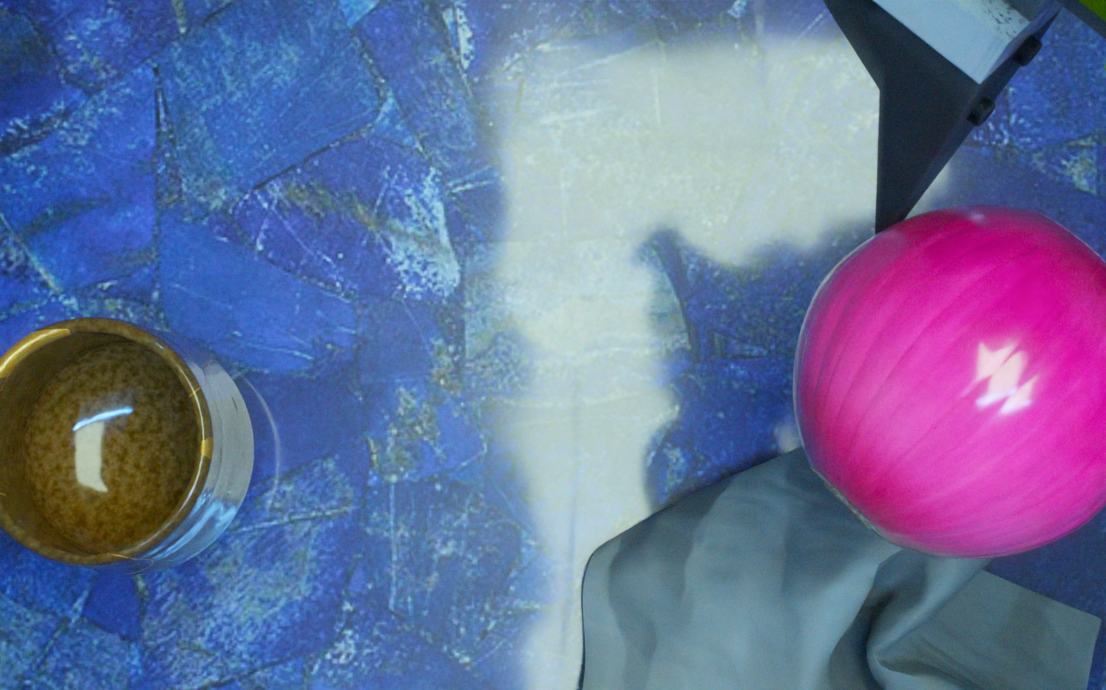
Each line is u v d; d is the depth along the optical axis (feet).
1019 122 2.020
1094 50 2.032
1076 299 1.108
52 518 1.867
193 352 1.796
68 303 1.980
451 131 2.010
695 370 1.981
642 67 2.022
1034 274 1.109
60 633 1.936
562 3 2.029
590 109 2.015
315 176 2.001
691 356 1.983
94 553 1.854
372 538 1.954
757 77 2.022
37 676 1.930
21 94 2.008
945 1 1.066
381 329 1.982
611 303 1.989
